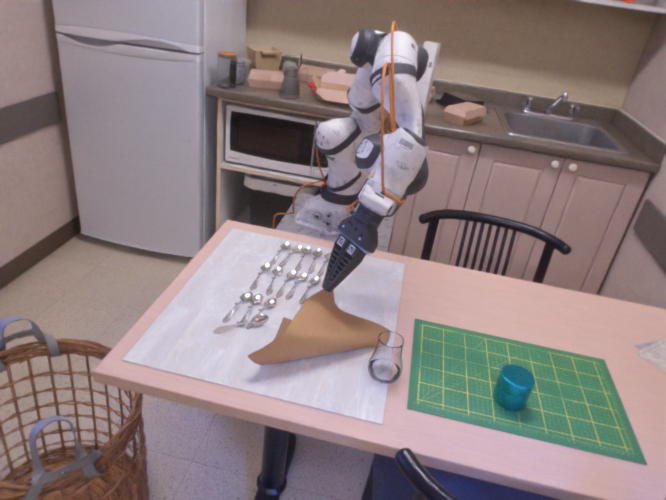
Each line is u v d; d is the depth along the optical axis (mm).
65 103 2380
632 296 2040
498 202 2243
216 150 2575
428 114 2273
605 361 1191
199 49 2147
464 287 1406
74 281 2424
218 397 960
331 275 1136
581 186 2141
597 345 1243
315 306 1130
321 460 1718
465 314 1293
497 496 1140
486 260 2382
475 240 2347
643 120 2249
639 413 1053
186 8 2067
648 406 1074
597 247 2248
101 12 2126
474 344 1187
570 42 2438
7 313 2171
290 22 2649
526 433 968
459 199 2272
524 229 1656
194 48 2139
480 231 1704
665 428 1023
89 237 2787
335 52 2673
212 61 2304
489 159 2165
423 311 1283
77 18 2166
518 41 2481
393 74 1140
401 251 2447
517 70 2541
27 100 2235
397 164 1054
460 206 2286
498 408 1017
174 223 2551
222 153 2425
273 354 1006
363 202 1034
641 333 1310
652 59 2276
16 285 2345
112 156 2435
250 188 2571
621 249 2218
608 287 2270
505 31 2473
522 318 1307
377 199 1030
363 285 1350
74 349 1418
